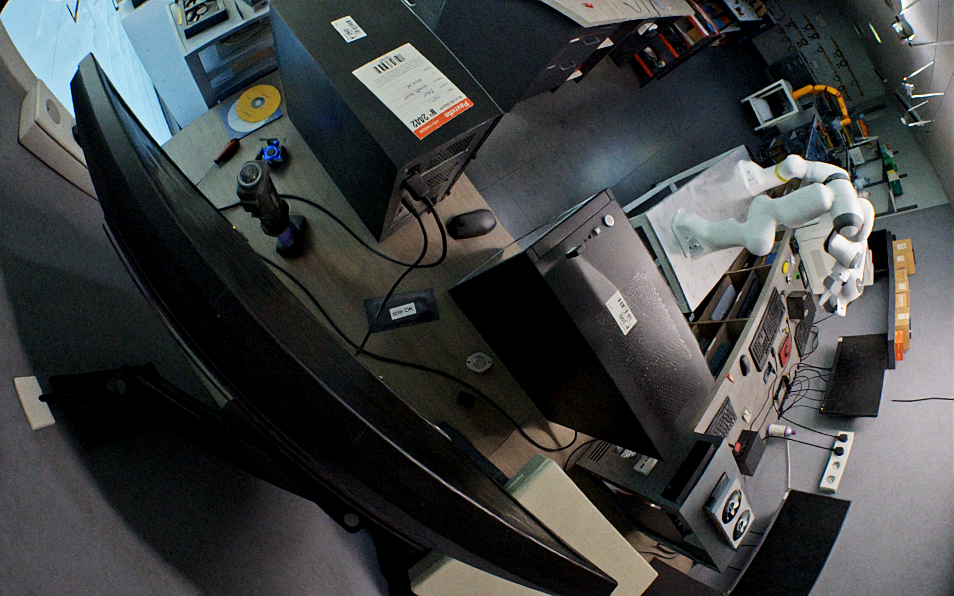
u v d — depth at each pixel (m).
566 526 0.424
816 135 2.550
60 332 0.125
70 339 0.136
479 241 0.847
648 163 2.482
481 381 0.817
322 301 0.696
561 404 0.703
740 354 1.253
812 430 1.128
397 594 0.377
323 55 0.376
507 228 1.946
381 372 0.732
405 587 0.417
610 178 2.295
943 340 0.732
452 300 0.809
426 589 0.343
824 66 3.486
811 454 1.088
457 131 0.444
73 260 0.171
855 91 3.257
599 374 0.492
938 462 0.475
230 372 0.102
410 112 0.419
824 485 0.896
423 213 0.799
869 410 0.902
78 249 0.185
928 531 0.342
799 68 3.696
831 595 0.529
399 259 0.769
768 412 1.339
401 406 0.310
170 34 0.660
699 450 0.624
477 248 0.844
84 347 0.153
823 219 1.477
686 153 2.723
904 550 0.393
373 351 0.730
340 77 0.385
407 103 0.418
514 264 0.478
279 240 0.591
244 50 0.553
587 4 1.199
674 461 0.666
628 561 0.463
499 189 1.950
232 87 0.617
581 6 1.193
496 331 0.716
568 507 0.427
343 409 0.109
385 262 0.756
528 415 0.856
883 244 1.396
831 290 1.051
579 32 1.345
